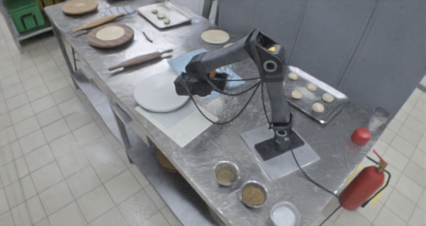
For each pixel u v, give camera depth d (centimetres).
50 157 179.1
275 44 70.4
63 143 188.9
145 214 154.4
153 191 165.8
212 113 106.3
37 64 260.4
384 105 108.8
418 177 181.3
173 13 174.1
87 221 148.3
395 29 91.6
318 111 108.3
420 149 201.9
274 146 91.1
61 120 205.5
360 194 146.3
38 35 305.8
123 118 114.5
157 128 98.8
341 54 114.6
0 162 172.1
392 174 182.9
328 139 99.2
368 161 191.2
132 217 152.4
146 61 131.2
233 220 74.6
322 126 104.2
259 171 87.2
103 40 138.2
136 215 153.5
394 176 181.7
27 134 192.7
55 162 176.4
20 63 260.9
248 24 150.7
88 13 170.5
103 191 163.4
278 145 89.7
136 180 170.8
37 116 207.0
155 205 159.2
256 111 108.6
